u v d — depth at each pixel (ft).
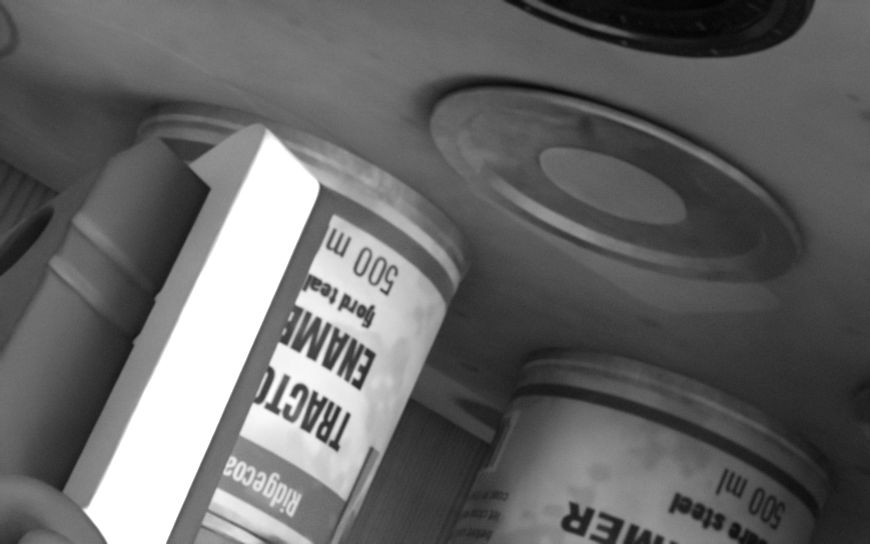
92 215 0.435
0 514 0.368
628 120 1.388
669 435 1.868
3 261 0.462
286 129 1.700
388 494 2.462
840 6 1.150
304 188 0.462
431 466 2.483
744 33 0.754
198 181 0.461
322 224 0.461
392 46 1.461
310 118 1.664
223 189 0.456
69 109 1.906
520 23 1.340
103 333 0.425
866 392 1.684
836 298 1.550
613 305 1.777
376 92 1.554
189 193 0.457
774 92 1.280
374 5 1.409
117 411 0.410
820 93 1.256
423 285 1.747
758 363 1.759
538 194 1.598
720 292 1.640
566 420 1.909
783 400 1.822
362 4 1.416
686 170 1.437
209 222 0.447
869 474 1.916
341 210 1.697
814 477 1.921
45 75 1.844
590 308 1.810
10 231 0.464
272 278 0.444
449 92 1.495
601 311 1.805
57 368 0.413
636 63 1.323
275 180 0.456
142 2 1.583
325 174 1.696
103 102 1.846
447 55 1.436
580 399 1.909
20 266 0.438
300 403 1.687
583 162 1.498
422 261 1.739
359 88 1.560
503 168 1.578
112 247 0.436
